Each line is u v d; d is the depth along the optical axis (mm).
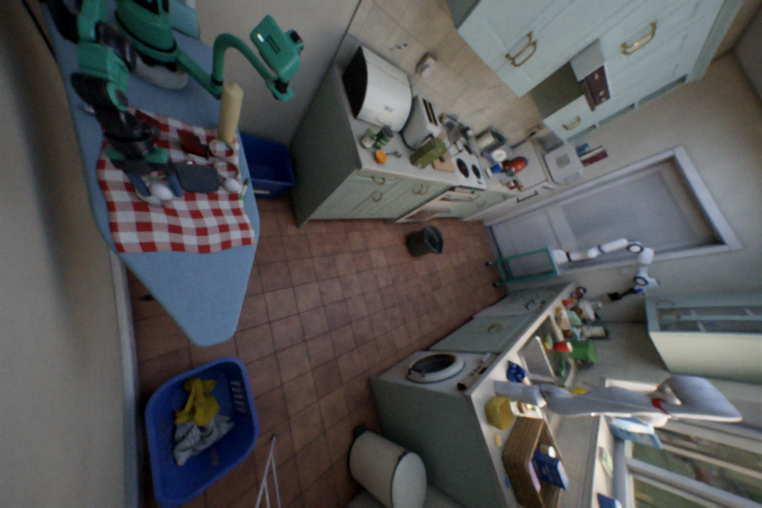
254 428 1122
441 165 1657
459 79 1580
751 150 2328
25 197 529
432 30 1221
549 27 1071
